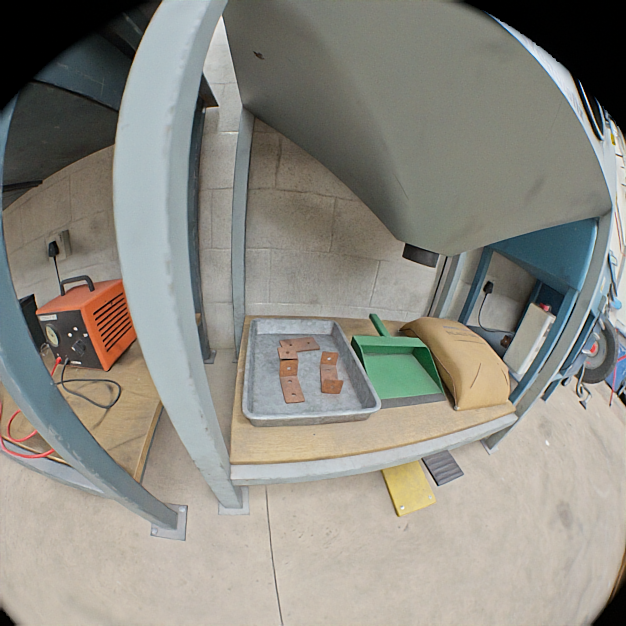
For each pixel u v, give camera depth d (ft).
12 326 0.209
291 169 1.681
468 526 1.168
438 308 2.742
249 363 1.472
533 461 1.589
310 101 0.592
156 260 0.358
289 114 0.828
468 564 0.891
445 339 1.708
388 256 2.405
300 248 2.231
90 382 1.197
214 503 1.309
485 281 2.601
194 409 0.627
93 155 0.935
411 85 0.295
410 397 1.552
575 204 0.408
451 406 1.515
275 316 2.406
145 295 0.395
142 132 0.185
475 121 0.346
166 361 0.507
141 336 0.451
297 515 1.329
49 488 0.836
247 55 0.334
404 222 1.094
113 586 0.539
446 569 0.908
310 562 1.050
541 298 2.669
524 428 2.047
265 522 1.259
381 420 1.367
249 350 1.591
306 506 1.392
